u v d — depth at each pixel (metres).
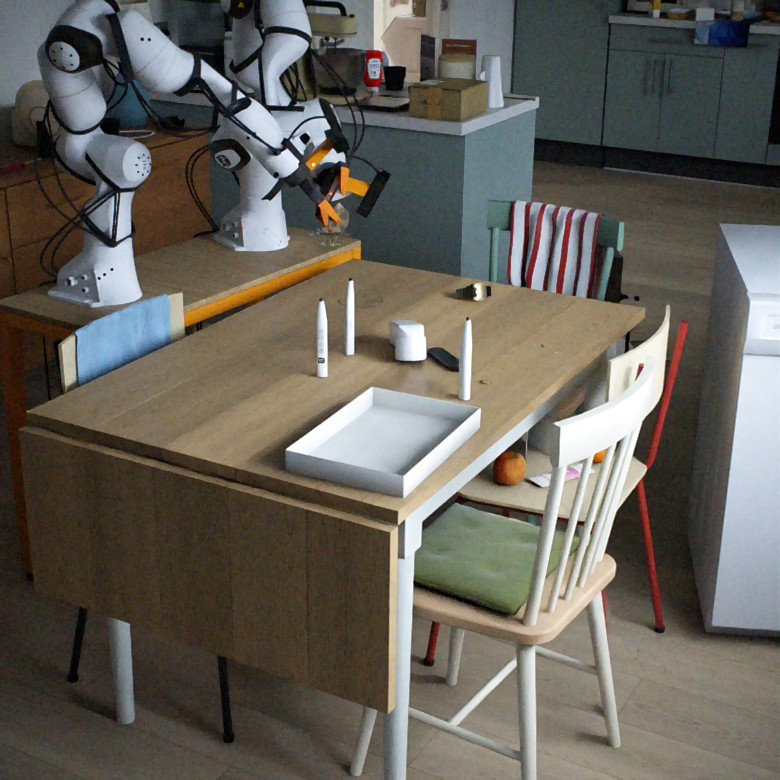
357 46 6.057
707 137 7.504
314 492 2.168
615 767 2.674
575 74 7.770
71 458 2.395
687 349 4.991
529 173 4.933
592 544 2.417
